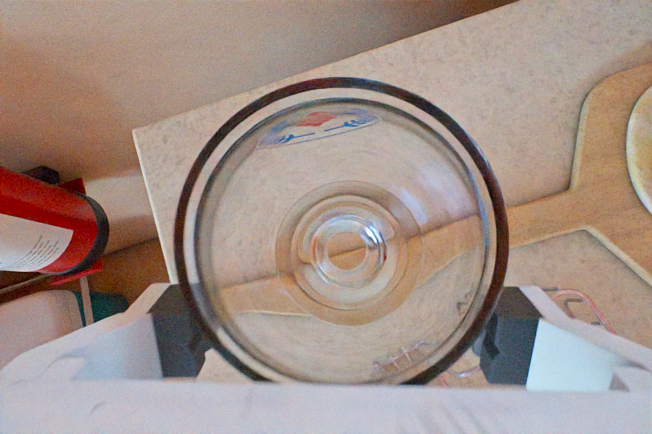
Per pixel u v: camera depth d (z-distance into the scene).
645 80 0.365
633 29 0.384
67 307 0.987
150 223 1.148
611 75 0.369
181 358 0.095
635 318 0.345
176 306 0.094
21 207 0.538
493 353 0.091
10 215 0.521
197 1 0.447
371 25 0.584
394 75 0.395
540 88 0.382
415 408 0.051
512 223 0.354
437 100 0.388
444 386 0.348
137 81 0.545
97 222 0.704
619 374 0.067
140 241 1.293
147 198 0.960
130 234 1.190
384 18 0.577
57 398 0.054
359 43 0.617
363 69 0.398
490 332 0.091
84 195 0.722
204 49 0.525
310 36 0.565
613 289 0.350
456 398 0.053
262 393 0.055
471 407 0.051
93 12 0.420
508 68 0.387
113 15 0.431
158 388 0.056
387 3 0.548
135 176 0.825
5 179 0.526
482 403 0.052
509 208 0.357
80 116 0.580
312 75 0.401
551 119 0.377
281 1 0.485
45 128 0.582
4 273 1.181
